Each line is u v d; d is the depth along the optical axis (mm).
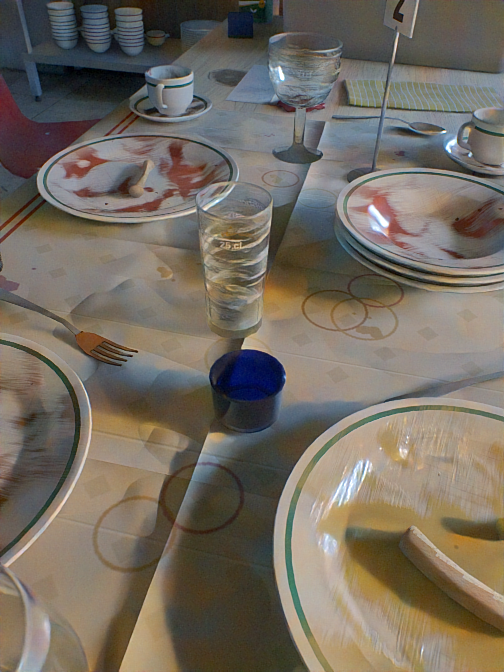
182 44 2896
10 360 484
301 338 541
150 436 447
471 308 584
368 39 1229
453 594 341
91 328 545
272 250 659
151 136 853
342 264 640
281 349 529
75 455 405
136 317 559
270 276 619
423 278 543
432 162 857
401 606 343
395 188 677
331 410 473
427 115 1011
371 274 626
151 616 343
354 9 1197
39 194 749
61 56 2908
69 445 414
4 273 611
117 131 919
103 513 395
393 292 602
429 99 1067
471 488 408
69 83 3349
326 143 903
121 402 474
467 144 835
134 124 944
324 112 1010
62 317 556
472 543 375
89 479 416
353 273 627
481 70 1213
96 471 421
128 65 2848
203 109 970
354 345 536
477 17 1148
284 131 937
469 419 444
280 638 335
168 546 378
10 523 369
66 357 513
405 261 541
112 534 383
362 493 403
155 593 354
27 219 699
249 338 540
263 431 454
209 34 1408
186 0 3128
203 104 990
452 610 342
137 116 972
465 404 451
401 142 913
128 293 589
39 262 628
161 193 741
